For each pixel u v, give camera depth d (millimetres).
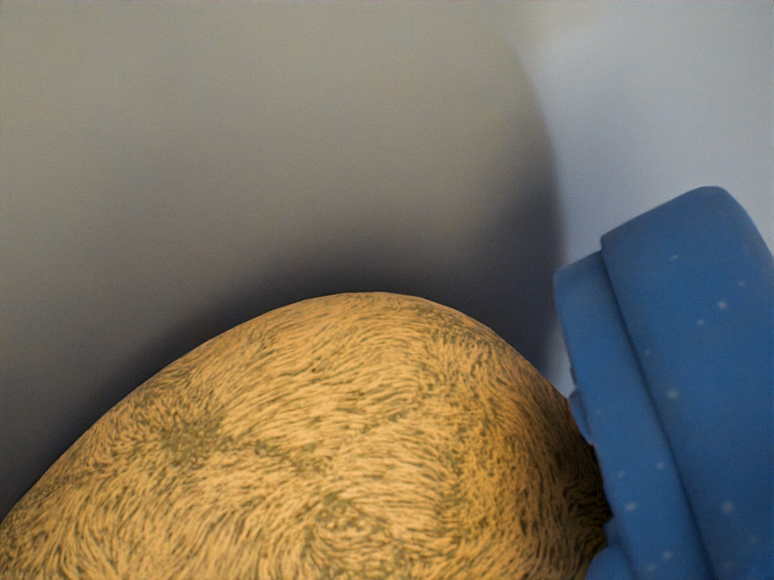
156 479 71
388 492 68
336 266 96
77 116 89
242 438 71
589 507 74
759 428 53
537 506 71
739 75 95
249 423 71
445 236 96
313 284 96
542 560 70
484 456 70
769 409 53
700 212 65
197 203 92
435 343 75
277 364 74
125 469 72
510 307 99
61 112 89
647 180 97
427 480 69
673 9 93
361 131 92
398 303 79
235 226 93
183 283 94
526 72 93
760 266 61
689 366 57
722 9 93
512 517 70
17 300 93
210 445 71
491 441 71
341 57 90
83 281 93
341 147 93
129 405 78
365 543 67
